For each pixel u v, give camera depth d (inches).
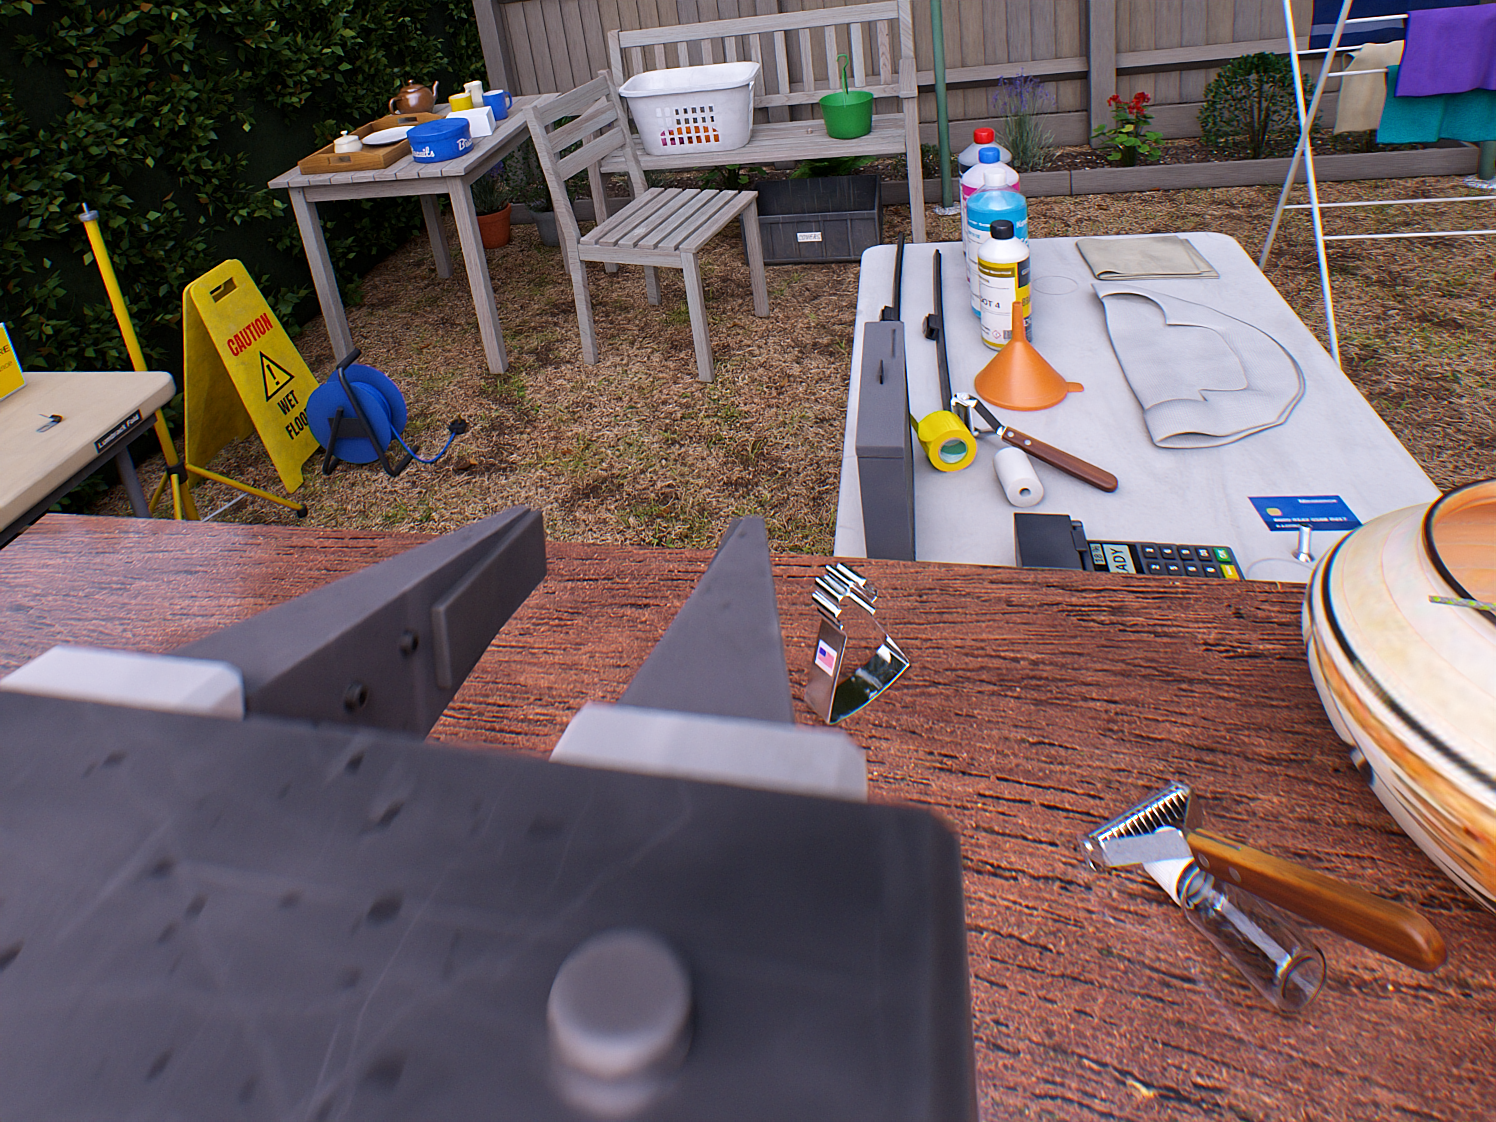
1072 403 47.92
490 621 5.14
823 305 126.14
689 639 3.81
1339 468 40.55
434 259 155.57
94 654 3.59
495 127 128.66
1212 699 25.11
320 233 123.84
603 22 186.37
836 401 104.11
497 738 27.51
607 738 2.83
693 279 107.93
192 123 120.47
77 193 105.62
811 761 2.65
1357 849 21.12
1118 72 163.64
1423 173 134.51
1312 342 49.66
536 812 2.11
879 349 41.10
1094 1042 18.59
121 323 84.92
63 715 2.65
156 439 115.83
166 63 120.78
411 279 158.66
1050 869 21.74
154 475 112.02
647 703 3.30
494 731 27.76
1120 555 36.29
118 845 2.11
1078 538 35.89
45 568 38.81
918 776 24.37
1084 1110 17.65
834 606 25.61
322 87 151.92
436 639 4.71
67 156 102.34
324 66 152.79
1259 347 49.60
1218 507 39.50
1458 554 24.10
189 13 125.16
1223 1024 18.54
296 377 109.15
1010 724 25.35
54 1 105.66
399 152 120.18
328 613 4.27
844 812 2.03
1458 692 17.97
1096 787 23.37
